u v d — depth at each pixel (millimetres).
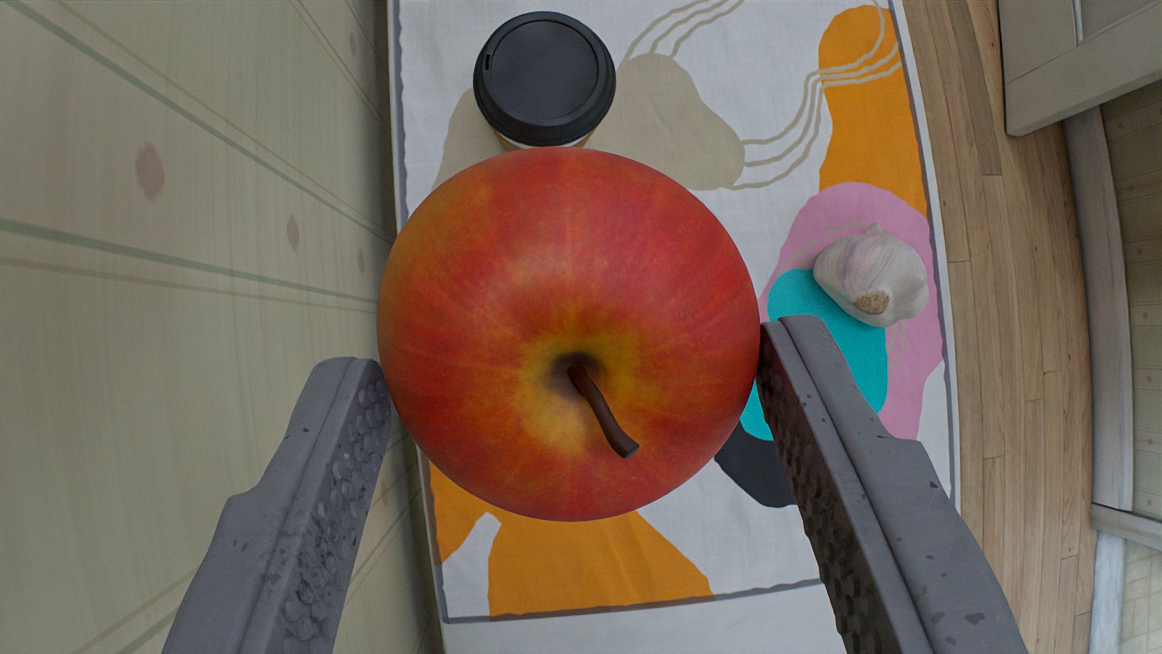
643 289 95
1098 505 1235
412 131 396
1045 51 1106
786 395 102
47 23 105
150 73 148
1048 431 1256
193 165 174
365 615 296
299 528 82
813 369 100
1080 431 1261
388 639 329
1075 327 1264
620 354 98
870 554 71
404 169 396
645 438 102
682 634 401
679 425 102
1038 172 1266
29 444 97
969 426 1244
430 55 398
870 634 67
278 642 70
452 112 398
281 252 245
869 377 410
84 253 121
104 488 120
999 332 1252
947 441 412
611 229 95
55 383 108
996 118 1262
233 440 188
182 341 163
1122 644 1263
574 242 94
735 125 408
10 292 96
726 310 100
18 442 94
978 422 1245
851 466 83
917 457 81
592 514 110
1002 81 1265
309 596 79
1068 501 1257
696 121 406
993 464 1246
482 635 394
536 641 395
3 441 91
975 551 68
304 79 281
